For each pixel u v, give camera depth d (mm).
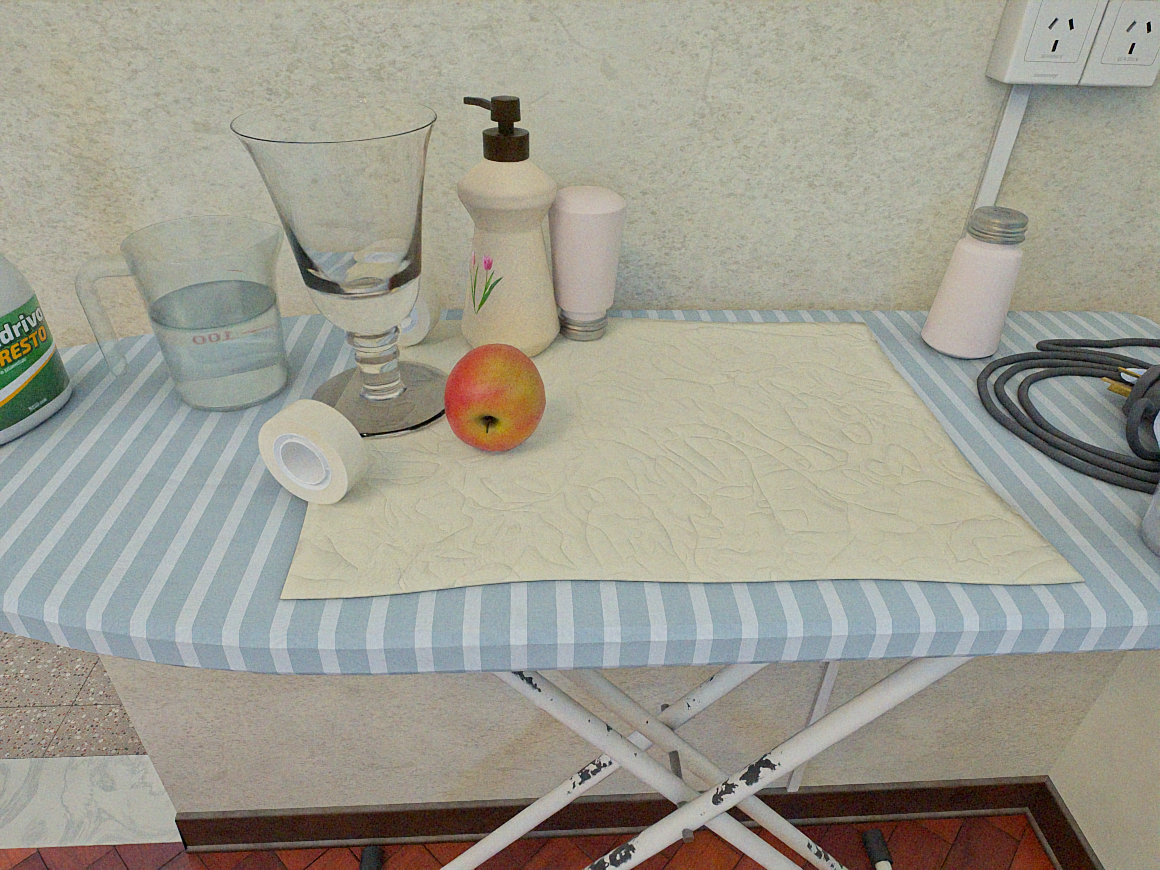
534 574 380
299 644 349
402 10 544
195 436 473
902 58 584
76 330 665
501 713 1005
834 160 624
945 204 651
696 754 763
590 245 537
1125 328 650
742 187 632
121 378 528
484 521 412
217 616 354
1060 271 694
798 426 502
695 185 629
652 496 436
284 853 1122
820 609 370
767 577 383
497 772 1080
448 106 583
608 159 612
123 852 1115
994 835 1178
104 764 1228
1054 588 386
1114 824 1042
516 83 576
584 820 1146
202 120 577
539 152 606
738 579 382
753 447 480
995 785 1167
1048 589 386
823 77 588
